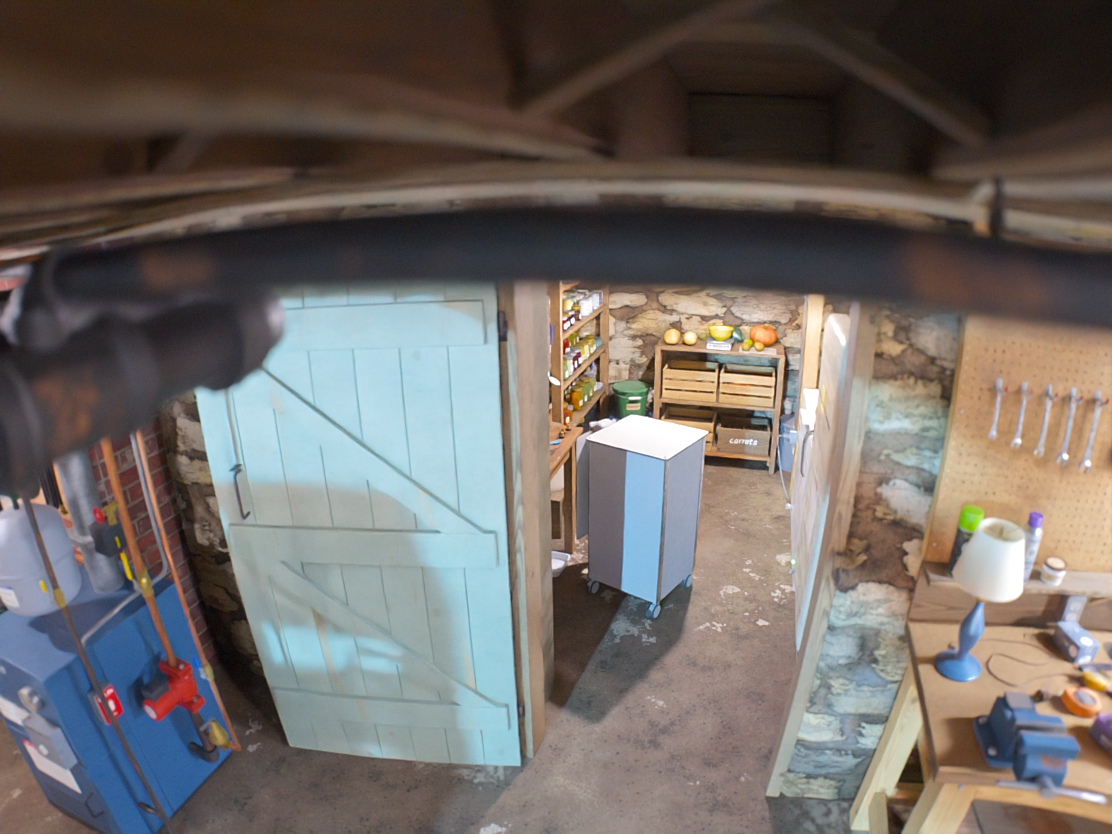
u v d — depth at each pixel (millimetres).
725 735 2418
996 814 1292
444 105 358
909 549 1672
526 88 447
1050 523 1440
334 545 1959
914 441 1582
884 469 1633
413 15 308
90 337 451
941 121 424
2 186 426
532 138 504
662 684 2744
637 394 5022
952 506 1526
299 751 2327
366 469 1870
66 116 162
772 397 4660
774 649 2915
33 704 1468
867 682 1850
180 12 169
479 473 1887
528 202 274
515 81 456
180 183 628
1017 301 211
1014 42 342
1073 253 201
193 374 559
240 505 1897
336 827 1980
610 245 255
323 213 308
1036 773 1007
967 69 432
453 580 2013
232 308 596
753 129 1552
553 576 3598
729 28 884
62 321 421
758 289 248
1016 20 338
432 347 1766
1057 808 1112
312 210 1897
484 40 396
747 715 2515
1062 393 1335
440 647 2106
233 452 1892
